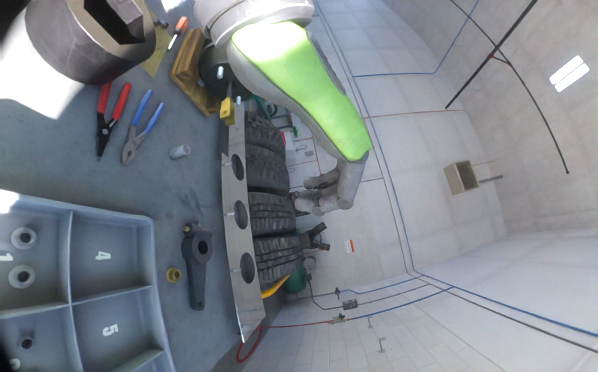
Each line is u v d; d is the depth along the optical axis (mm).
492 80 3446
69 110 123
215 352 325
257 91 75
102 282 149
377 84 5080
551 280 1244
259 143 1135
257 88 73
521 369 606
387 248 3902
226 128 609
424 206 4097
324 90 80
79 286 117
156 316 195
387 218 4069
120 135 215
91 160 162
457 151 4433
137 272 210
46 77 83
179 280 305
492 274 2147
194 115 458
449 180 3680
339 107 86
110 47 112
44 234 89
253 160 1007
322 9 6549
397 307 2278
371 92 4995
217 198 541
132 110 239
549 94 2082
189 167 418
